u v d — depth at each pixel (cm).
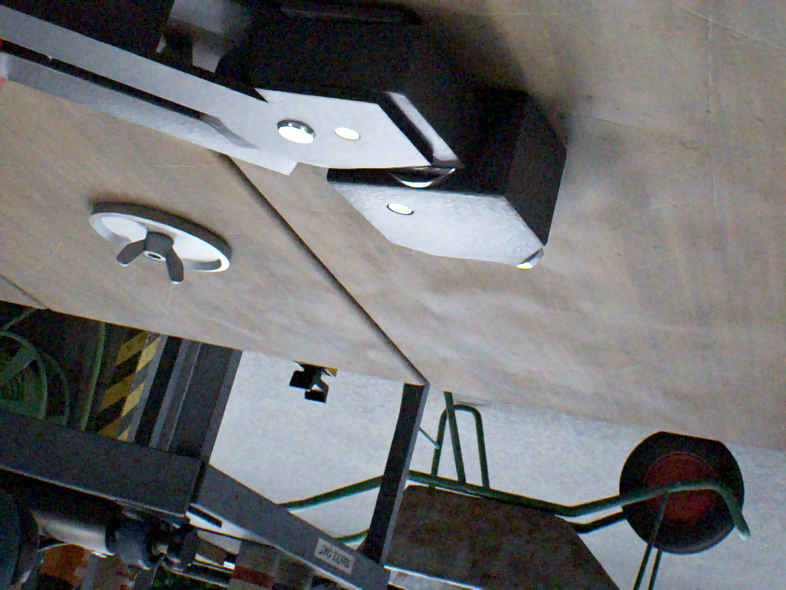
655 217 39.5
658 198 38.2
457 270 48.6
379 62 31.1
